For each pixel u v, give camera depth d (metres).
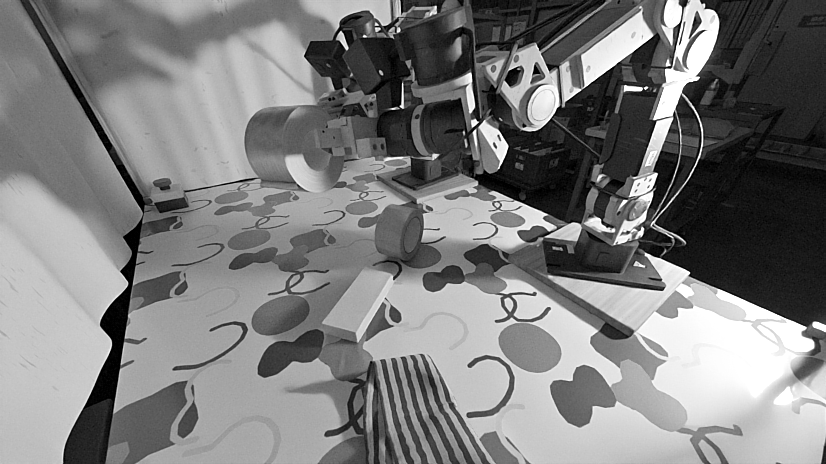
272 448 0.336
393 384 0.391
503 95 0.298
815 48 4.492
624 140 0.455
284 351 0.445
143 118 0.819
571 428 0.357
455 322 0.496
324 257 0.648
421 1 2.986
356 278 0.550
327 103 0.539
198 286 0.564
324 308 0.520
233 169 0.999
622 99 0.439
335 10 0.970
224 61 0.860
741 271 1.872
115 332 1.310
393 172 1.058
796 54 4.647
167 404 0.376
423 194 0.897
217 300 0.533
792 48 4.660
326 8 0.954
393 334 0.473
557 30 0.368
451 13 0.249
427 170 0.951
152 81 0.797
